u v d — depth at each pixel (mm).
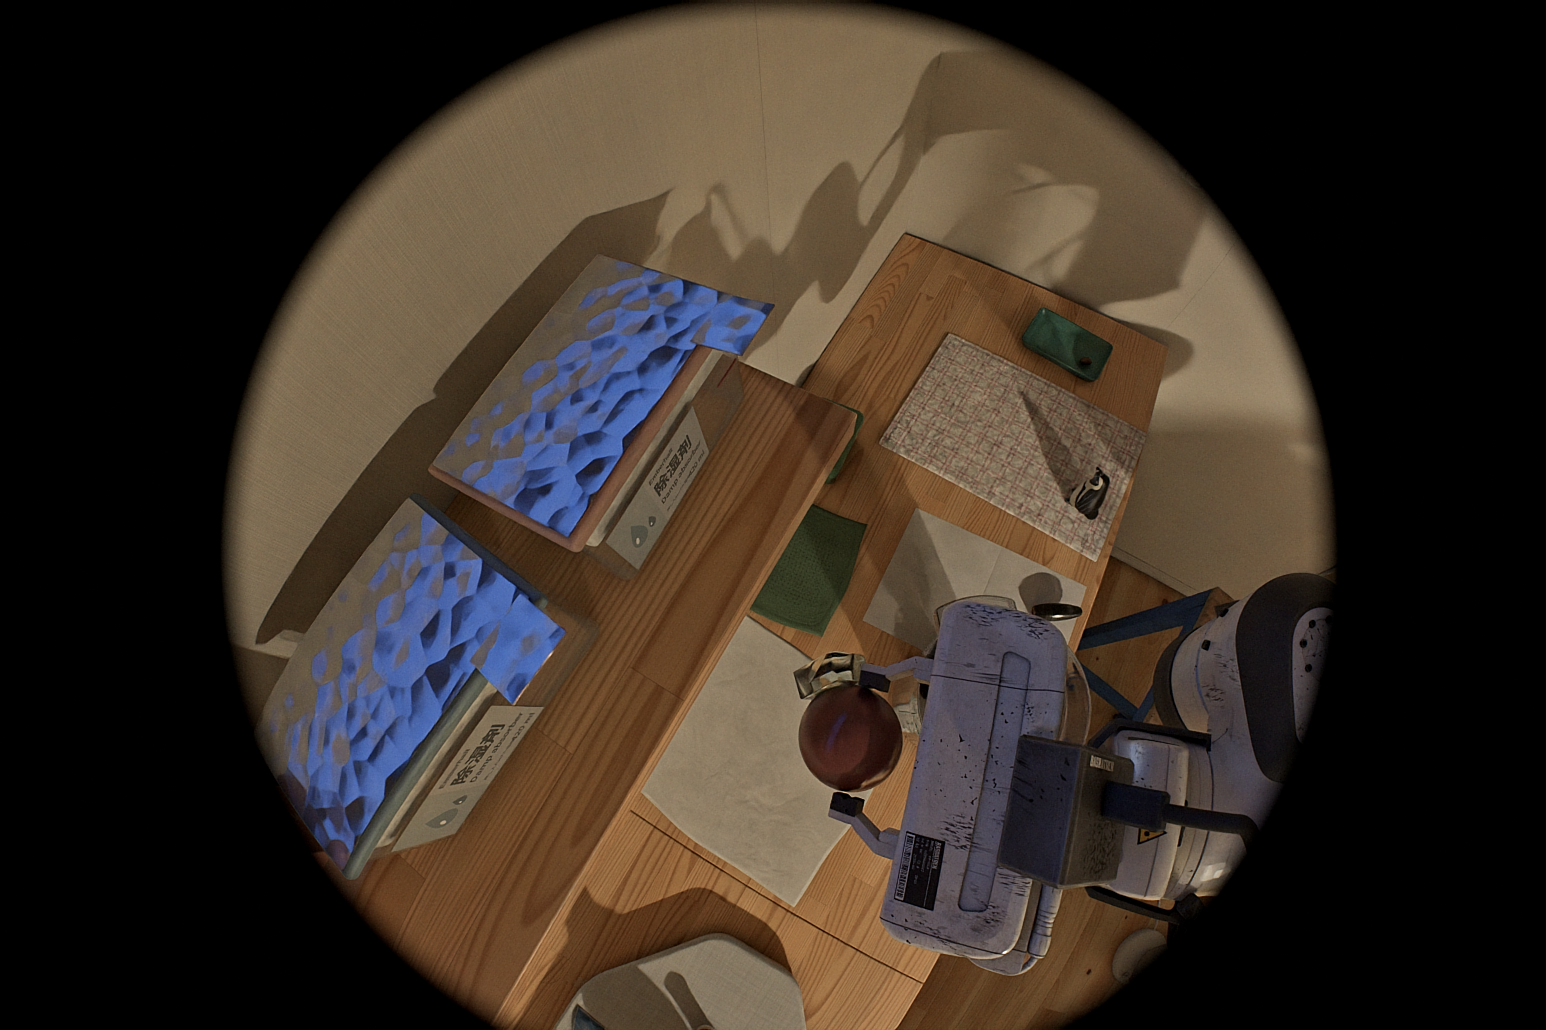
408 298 220
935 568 753
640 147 299
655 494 257
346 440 225
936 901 241
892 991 574
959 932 231
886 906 250
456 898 234
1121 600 1564
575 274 311
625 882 631
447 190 206
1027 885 228
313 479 217
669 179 339
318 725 180
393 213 188
